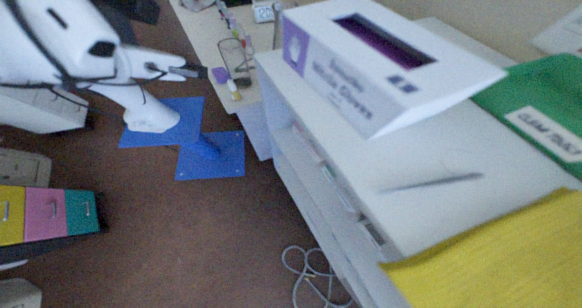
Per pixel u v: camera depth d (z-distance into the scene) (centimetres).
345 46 16.4
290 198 104.9
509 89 18.6
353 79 16.0
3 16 14.1
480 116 21.0
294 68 24.3
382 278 35.6
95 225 88.4
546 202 15.5
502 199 16.4
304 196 70.2
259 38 65.4
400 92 13.6
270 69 25.1
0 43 13.9
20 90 92.5
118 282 86.1
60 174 112.6
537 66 22.1
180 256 91.2
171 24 195.2
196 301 82.6
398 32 17.4
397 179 17.4
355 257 37.3
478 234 14.3
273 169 113.7
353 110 18.4
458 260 13.5
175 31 188.7
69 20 15.7
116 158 117.8
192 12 74.4
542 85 22.9
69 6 15.1
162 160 117.0
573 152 16.6
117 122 131.9
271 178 110.8
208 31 67.7
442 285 12.7
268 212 101.2
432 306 12.4
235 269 88.4
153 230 97.0
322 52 17.6
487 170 17.8
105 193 106.7
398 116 14.0
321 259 90.3
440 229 15.2
